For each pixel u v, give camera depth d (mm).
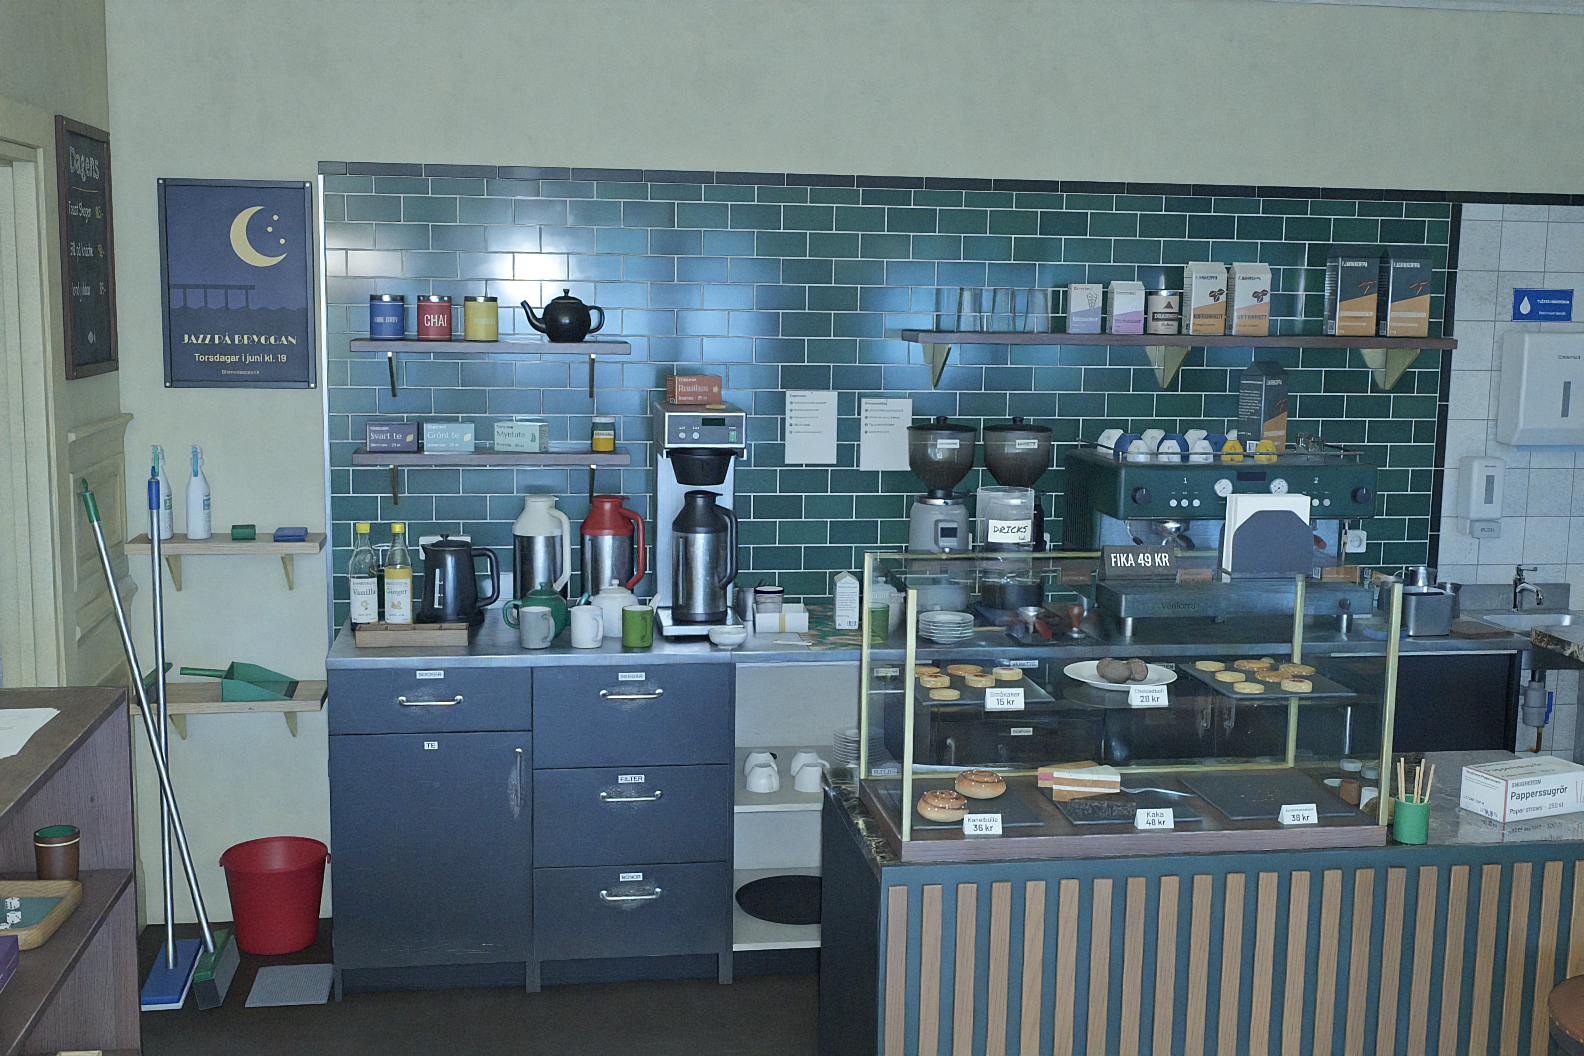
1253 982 2872
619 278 4896
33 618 4063
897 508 5112
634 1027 4324
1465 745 4862
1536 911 2939
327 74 4707
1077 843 2813
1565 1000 2698
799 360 5006
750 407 5004
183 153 4680
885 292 5016
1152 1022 2860
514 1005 4444
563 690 4405
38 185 3962
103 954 3151
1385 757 2874
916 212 4997
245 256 4735
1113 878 2814
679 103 4858
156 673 4449
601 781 4453
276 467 4832
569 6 4777
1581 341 5224
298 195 4733
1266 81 5104
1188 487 4665
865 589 3067
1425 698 4823
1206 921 2841
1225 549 2908
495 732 4394
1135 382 5168
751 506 5047
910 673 2730
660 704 4448
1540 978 2950
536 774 4425
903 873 2758
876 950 2797
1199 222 5128
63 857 3019
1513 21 5193
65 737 2755
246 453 4815
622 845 4485
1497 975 2945
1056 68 5005
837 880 3148
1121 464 4661
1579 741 5488
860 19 4901
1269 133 5128
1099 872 2809
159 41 4631
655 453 4765
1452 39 5172
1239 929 2852
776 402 5013
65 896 2885
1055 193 5053
